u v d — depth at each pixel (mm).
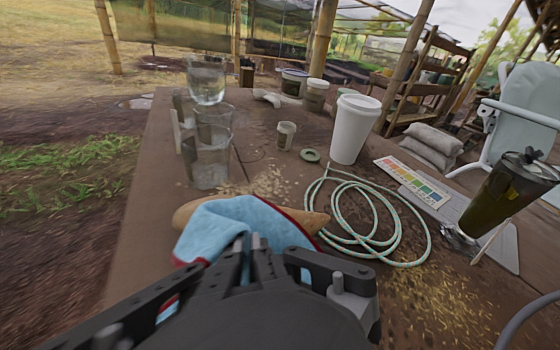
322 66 1073
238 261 110
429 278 227
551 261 286
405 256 246
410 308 196
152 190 262
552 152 3358
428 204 339
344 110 355
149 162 308
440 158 1755
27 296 652
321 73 1095
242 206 198
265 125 505
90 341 59
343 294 85
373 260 233
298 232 210
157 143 354
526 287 241
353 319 64
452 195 380
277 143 410
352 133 363
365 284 83
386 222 290
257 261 93
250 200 207
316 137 495
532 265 273
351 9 5777
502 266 259
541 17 3565
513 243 298
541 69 915
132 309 70
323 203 301
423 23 1491
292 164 376
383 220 294
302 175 352
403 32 8387
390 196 347
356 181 367
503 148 977
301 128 528
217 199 197
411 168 451
